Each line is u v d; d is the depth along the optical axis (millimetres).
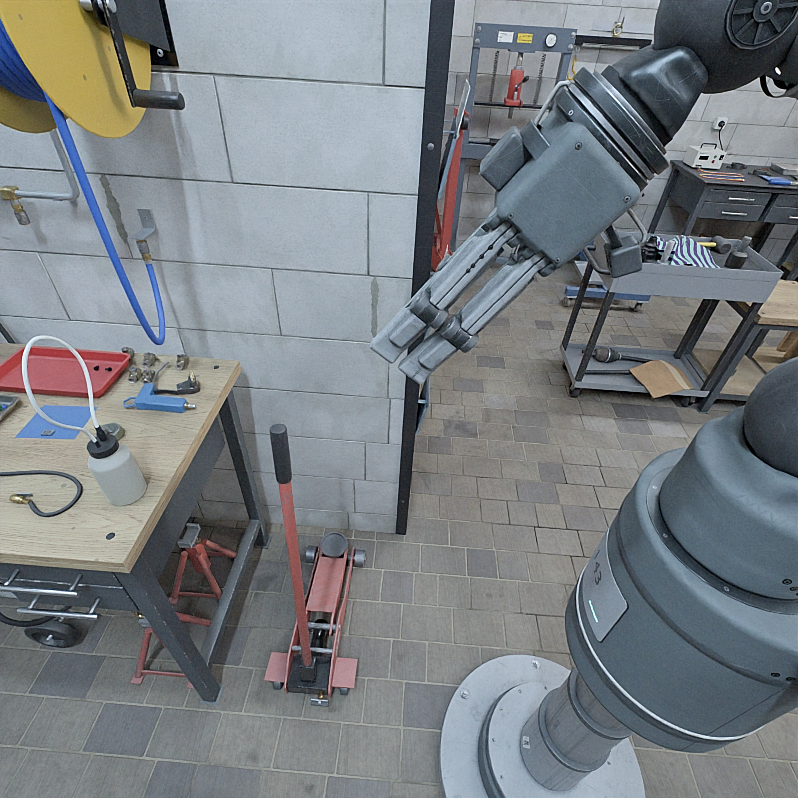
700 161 3271
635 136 284
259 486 1725
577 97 295
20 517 872
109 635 1520
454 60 3195
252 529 1646
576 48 3058
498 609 1648
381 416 1456
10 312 1286
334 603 1496
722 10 248
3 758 1265
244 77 898
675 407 2576
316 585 1553
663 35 278
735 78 273
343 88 898
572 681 940
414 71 873
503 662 1470
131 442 1031
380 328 1246
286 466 873
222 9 832
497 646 1551
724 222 3776
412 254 1106
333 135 952
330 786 1252
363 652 1517
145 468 976
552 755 1027
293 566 1045
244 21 841
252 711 1376
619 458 2249
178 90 917
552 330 3148
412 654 1519
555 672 1454
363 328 1249
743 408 506
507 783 1149
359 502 1751
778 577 464
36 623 1217
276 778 1260
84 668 1442
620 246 365
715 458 496
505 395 2583
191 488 1217
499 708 1273
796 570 452
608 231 359
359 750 1316
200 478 1266
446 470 2138
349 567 1673
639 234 2291
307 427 1508
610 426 2425
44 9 613
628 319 3316
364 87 895
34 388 1110
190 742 1311
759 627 466
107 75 740
